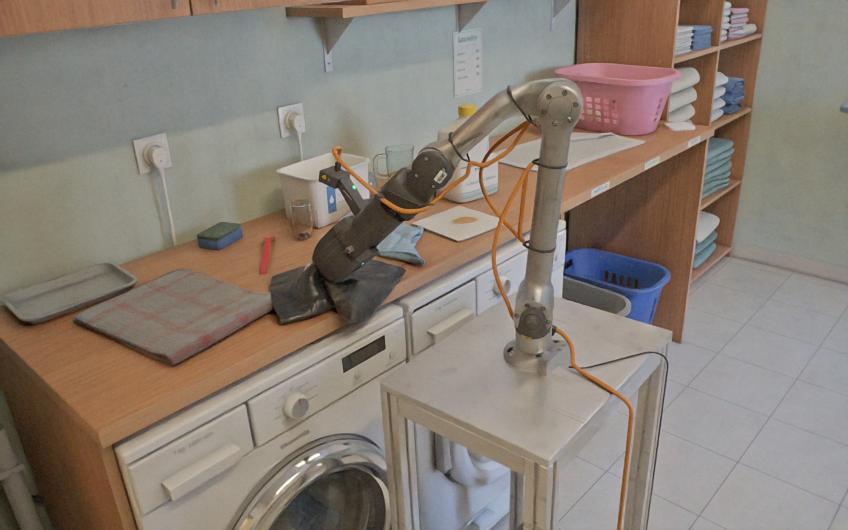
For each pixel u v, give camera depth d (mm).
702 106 2887
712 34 2762
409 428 1220
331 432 1334
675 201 2620
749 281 3299
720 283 3295
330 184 1242
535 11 2480
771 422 2323
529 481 1022
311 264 1313
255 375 1188
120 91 1467
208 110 1631
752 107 3243
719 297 3165
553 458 992
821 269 3285
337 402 1325
